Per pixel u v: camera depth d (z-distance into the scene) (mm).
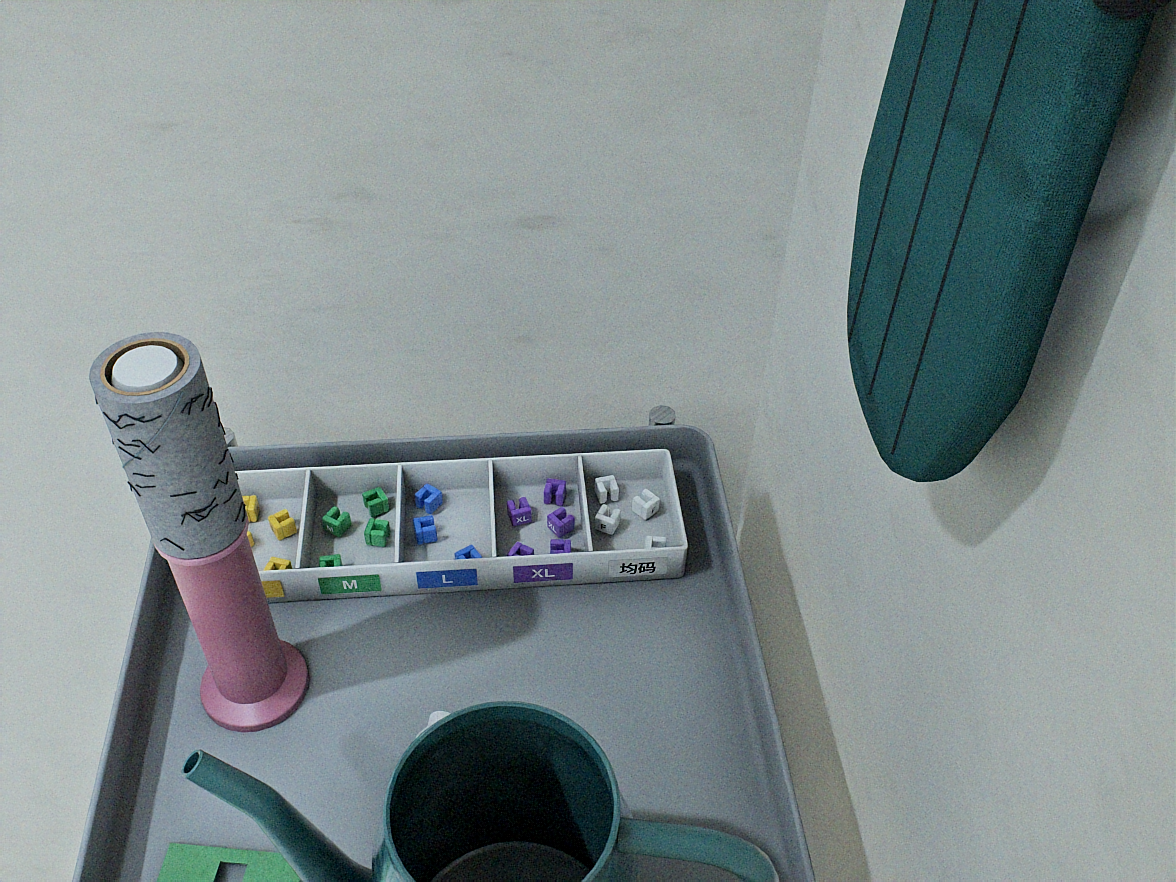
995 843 460
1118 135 344
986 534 454
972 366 361
